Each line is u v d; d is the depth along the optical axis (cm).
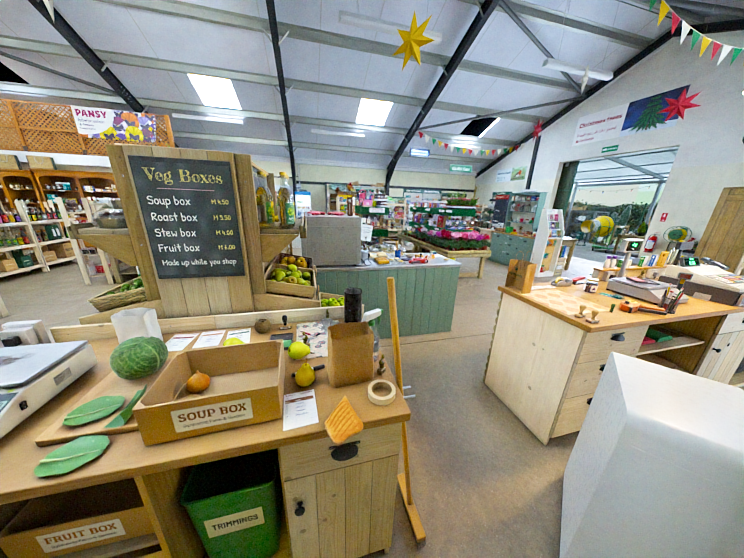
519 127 887.1
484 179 1167.3
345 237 242.2
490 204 1103.2
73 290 395.4
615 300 171.7
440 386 214.0
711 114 509.8
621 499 87.2
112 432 70.2
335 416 75.6
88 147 638.7
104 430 69.5
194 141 853.6
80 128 621.4
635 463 82.4
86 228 111.0
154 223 109.9
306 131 837.7
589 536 96.6
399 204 868.8
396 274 264.1
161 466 64.2
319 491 84.8
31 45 509.2
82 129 622.8
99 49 531.1
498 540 116.7
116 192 670.0
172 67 572.7
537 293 180.1
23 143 605.5
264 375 95.3
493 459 153.9
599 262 737.0
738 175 481.6
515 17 495.3
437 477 142.7
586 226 1025.5
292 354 102.1
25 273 468.4
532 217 615.0
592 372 147.8
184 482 89.5
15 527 71.7
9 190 619.5
